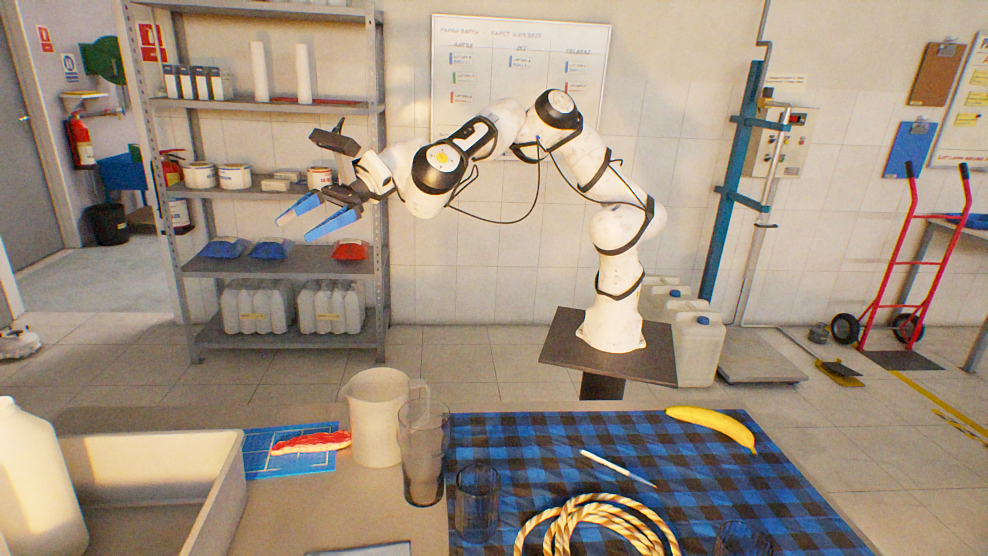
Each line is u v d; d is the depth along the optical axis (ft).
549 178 9.675
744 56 9.135
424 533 2.538
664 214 4.286
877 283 11.206
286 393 8.212
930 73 9.478
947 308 11.625
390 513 2.641
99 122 14.407
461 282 10.336
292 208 3.358
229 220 9.455
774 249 10.666
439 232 9.894
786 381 9.084
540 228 10.042
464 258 10.144
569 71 8.907
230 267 8.506
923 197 10.506
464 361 9.369
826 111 9.645
